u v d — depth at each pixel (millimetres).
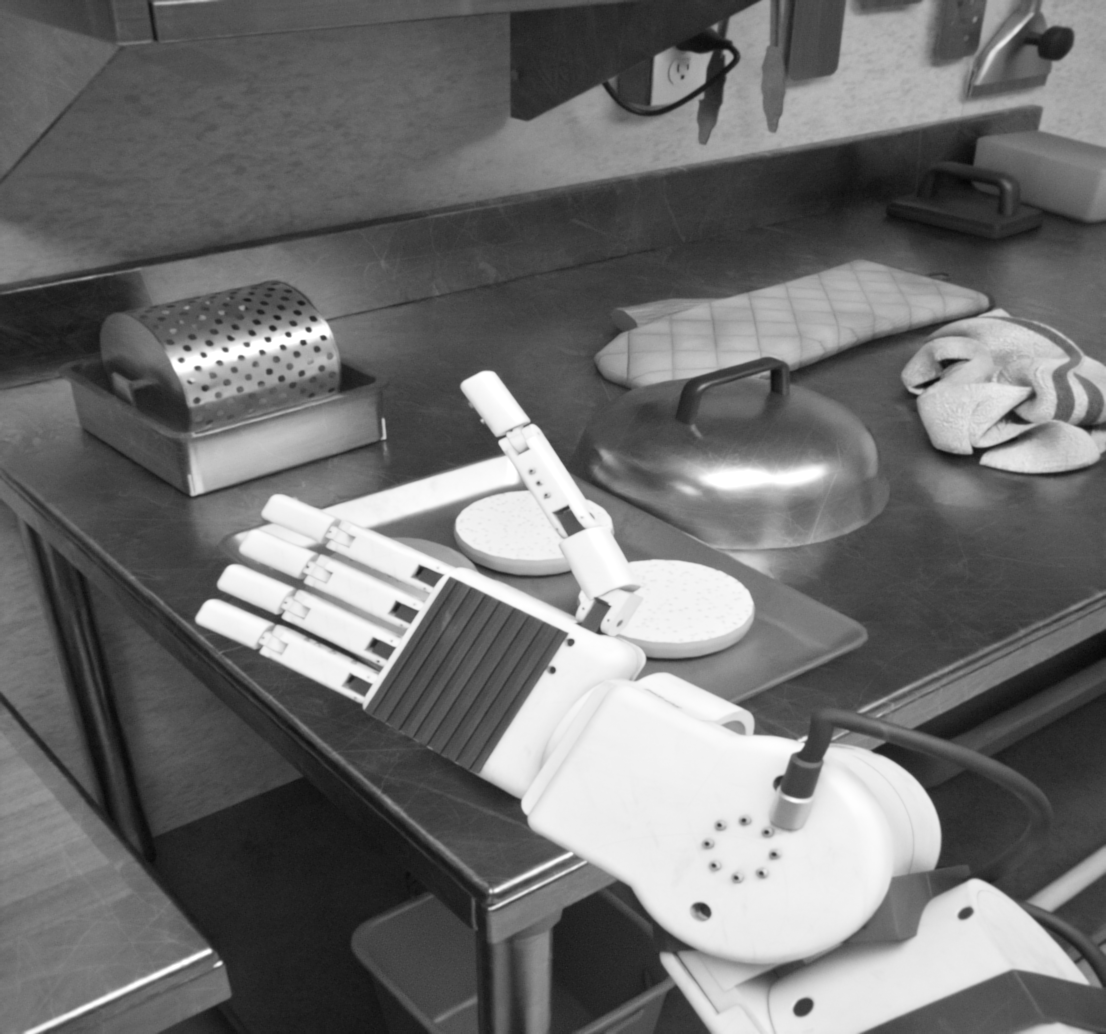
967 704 1738
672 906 429
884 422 1107
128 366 1007
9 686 1337
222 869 1461
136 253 1183
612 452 951
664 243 1515
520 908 650
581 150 1415
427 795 691
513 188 1388
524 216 1378
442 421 1098
